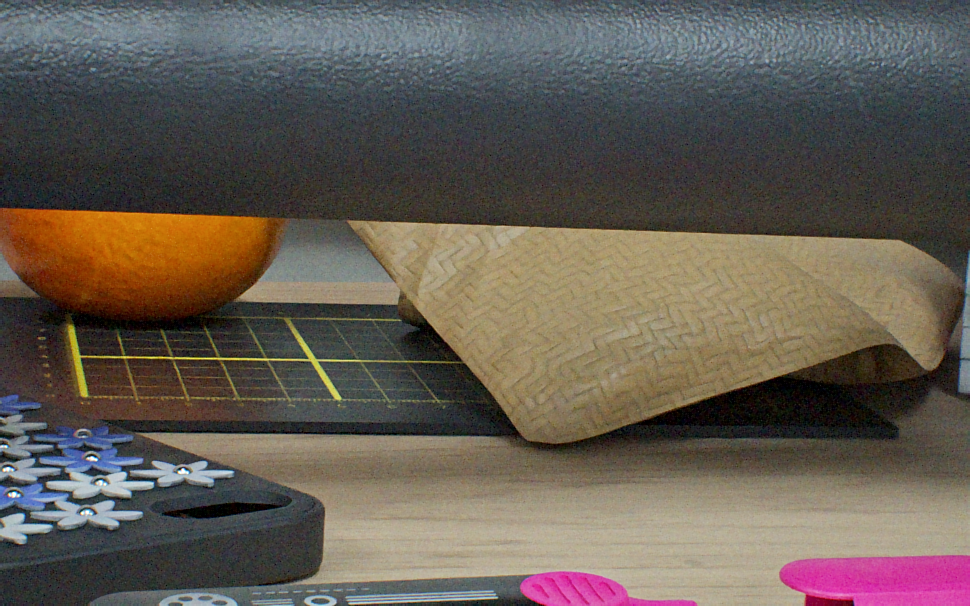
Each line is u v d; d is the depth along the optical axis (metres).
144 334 0.582
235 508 0.427
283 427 0.502
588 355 0.506
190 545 0.386
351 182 0.393
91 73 0.374
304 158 0.388
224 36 0.381
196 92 0.379
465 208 0.403
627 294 0.516
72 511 0.391
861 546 0.441
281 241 0.598
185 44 0.379
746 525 0.451
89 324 0.590
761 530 0.449
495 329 0.518
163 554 0.383
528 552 0.426
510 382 0.507
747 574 0.420
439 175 0.396
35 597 0.370
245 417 0.503
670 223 0.418
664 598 0.404
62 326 0.586
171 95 0.378
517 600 0.355
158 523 0.390
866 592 0.364
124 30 0.377
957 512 0.469
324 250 0.720
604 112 0.398
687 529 0.447
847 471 0.496
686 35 0.403
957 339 0.646
